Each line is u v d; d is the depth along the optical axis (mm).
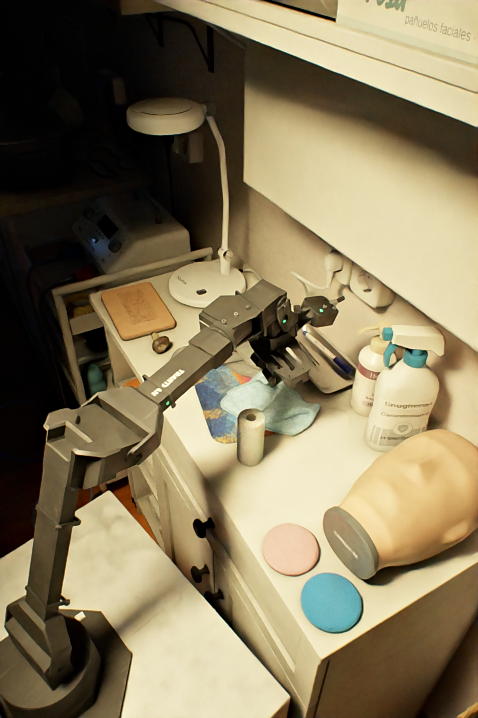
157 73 1548
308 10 585
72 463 597
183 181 1625
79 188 1730
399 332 806
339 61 484
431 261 663
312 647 711
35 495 1897
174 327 1201
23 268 1778
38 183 1697
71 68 2256
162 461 1169
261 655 990
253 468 920
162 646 854
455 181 597
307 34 510
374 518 729
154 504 1686
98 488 1921
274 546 801
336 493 885
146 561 960
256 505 866
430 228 648
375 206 718
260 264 1372
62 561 665
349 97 698
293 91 791
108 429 643
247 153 955
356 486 767
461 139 576
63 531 641
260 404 984
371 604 750
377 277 759
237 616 1054
